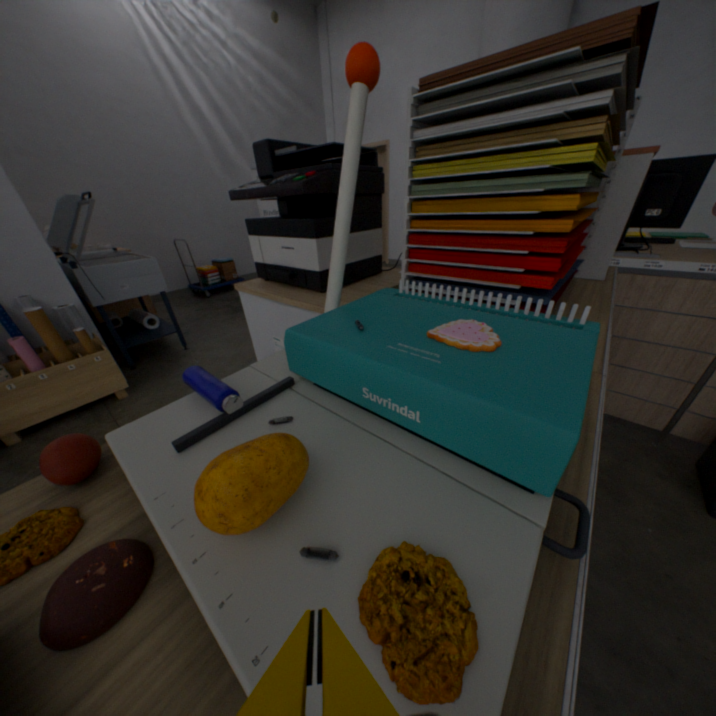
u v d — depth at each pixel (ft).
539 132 1.976
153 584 0.882
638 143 10.598
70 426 6.041
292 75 15.918
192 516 0.861
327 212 4.078
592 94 1.707
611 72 1.665
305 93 16.806
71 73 10.011
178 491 0.939
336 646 0.308
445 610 0.609
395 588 0.645
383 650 0.571
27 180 9.958
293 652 0.300
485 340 1.110
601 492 4.188
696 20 8.848
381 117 16.071
